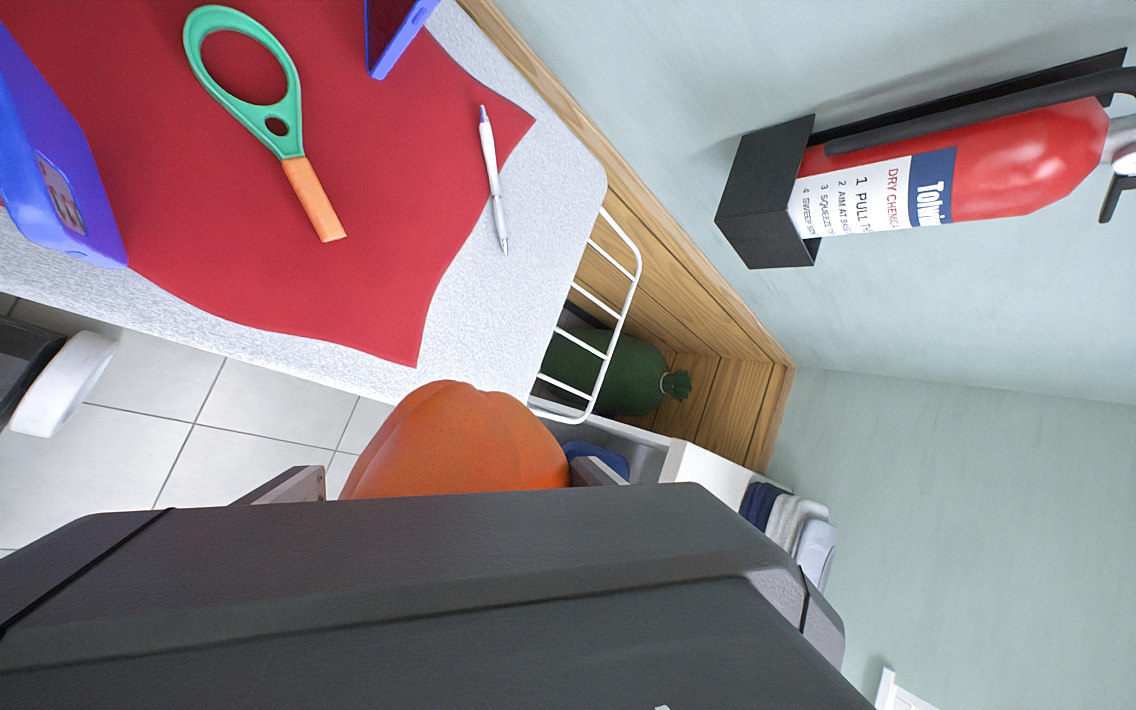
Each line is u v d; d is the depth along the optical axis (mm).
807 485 1205
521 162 443
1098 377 800
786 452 1274
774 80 458
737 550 54
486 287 437
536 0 465
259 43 288
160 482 910
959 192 382
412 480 101
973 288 677
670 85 510
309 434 1092
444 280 405
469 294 425
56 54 232
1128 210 461
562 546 52
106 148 249
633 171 686
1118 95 364
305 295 328
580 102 587
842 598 1063
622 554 51
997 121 354
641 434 906
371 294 361
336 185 332
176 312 280
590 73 534
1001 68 375
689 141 586
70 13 233
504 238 433
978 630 889
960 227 566
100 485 849
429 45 363
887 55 396
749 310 1047
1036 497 898
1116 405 866
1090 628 794
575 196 500
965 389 1039
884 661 971
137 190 260
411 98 360
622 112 578
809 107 475
